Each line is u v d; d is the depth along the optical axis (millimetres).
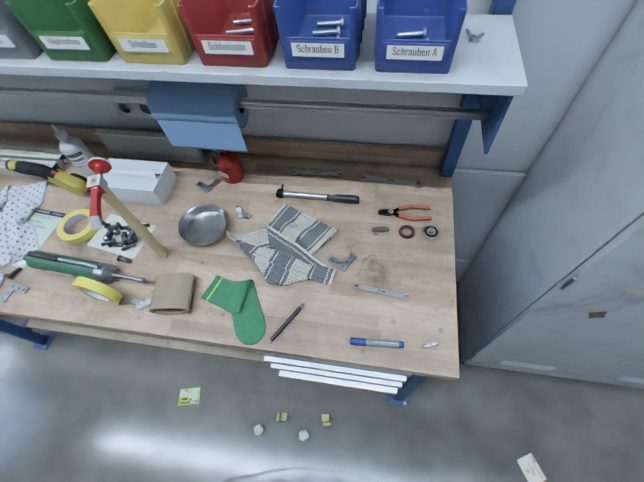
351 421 1590
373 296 942
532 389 1614
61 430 1642
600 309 950
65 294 1001
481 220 1412
